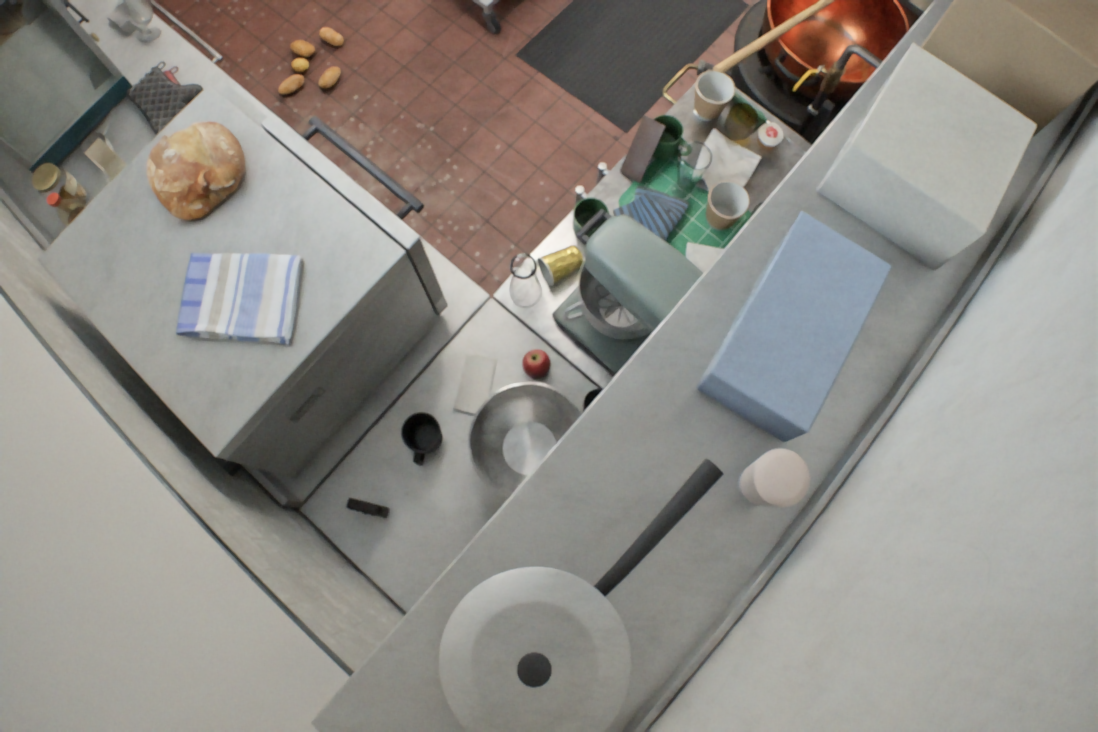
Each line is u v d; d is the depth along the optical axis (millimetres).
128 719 538
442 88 2974
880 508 622
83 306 1327
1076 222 659
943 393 688
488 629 673
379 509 1702
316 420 1558
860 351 845
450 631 679
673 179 1895
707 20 3052
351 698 757
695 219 1870
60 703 485
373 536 1693
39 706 463
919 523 524
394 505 1710
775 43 2247
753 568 789
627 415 827
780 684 530
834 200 880
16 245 1539
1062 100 831
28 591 569
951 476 532
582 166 2892
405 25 3049
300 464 1659
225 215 1368
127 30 1996
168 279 1339
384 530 1697
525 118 2941
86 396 1124
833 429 824
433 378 1778
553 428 1737
